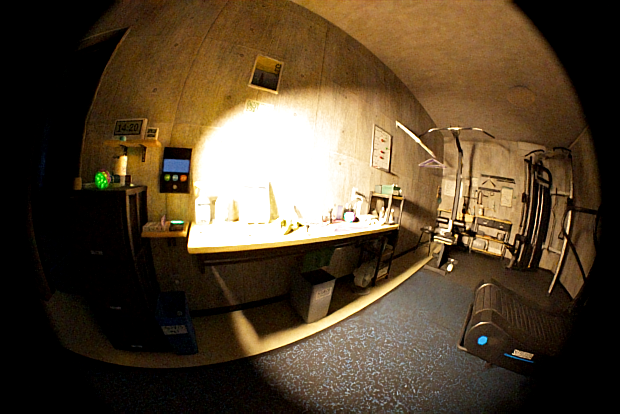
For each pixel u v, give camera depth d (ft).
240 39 2.372
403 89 6.335
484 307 2.097
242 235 2.371
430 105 7.457
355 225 4.105
